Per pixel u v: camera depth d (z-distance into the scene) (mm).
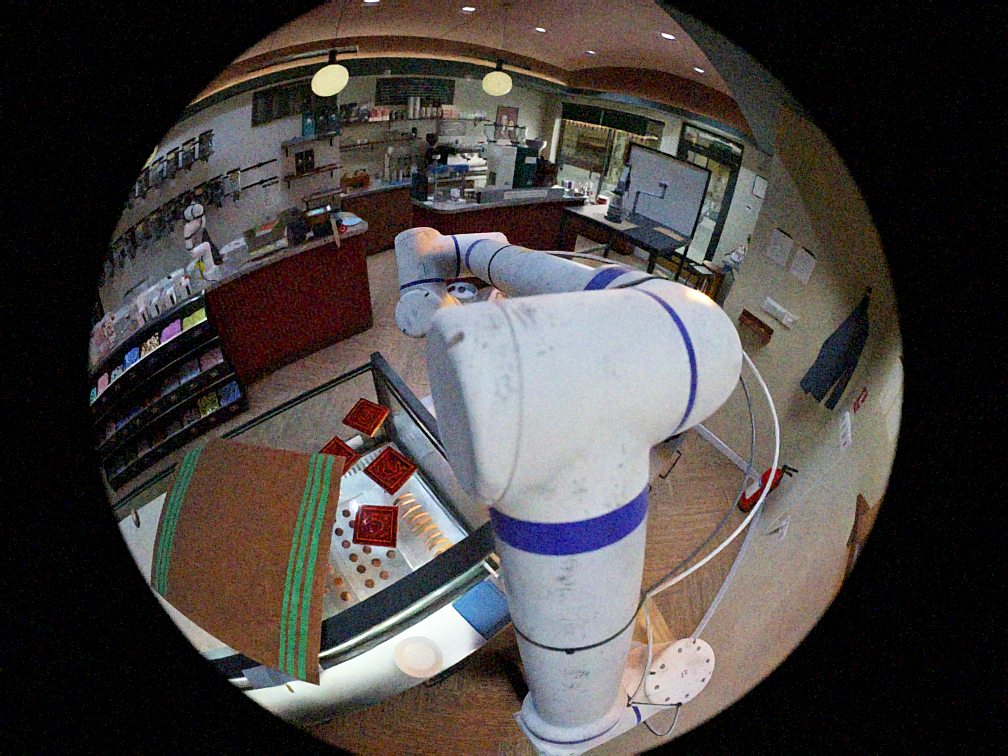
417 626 584
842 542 509
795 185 1000
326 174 2855
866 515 372
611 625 185
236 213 2354
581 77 3659
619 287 268
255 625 295
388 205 3623
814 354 1313
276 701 291
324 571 411
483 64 2954
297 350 2383
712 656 308
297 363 2410
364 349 2609
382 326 2852
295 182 2657
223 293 1652
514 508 183
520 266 463
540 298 189
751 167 2711
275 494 491
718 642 852
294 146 2365
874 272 711
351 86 2585
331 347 2590
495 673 1058
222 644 229
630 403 168
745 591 1047
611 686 208
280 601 348
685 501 1823
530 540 181
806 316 1294
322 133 2407
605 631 184
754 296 1567
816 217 977
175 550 320
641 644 509
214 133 1539
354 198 3272
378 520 492
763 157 2462
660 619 595
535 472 158
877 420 634
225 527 409
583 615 179
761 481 1588
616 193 2976
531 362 152
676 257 4425
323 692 381
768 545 1193
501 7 1577
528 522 179
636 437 176
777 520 1298
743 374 1818
